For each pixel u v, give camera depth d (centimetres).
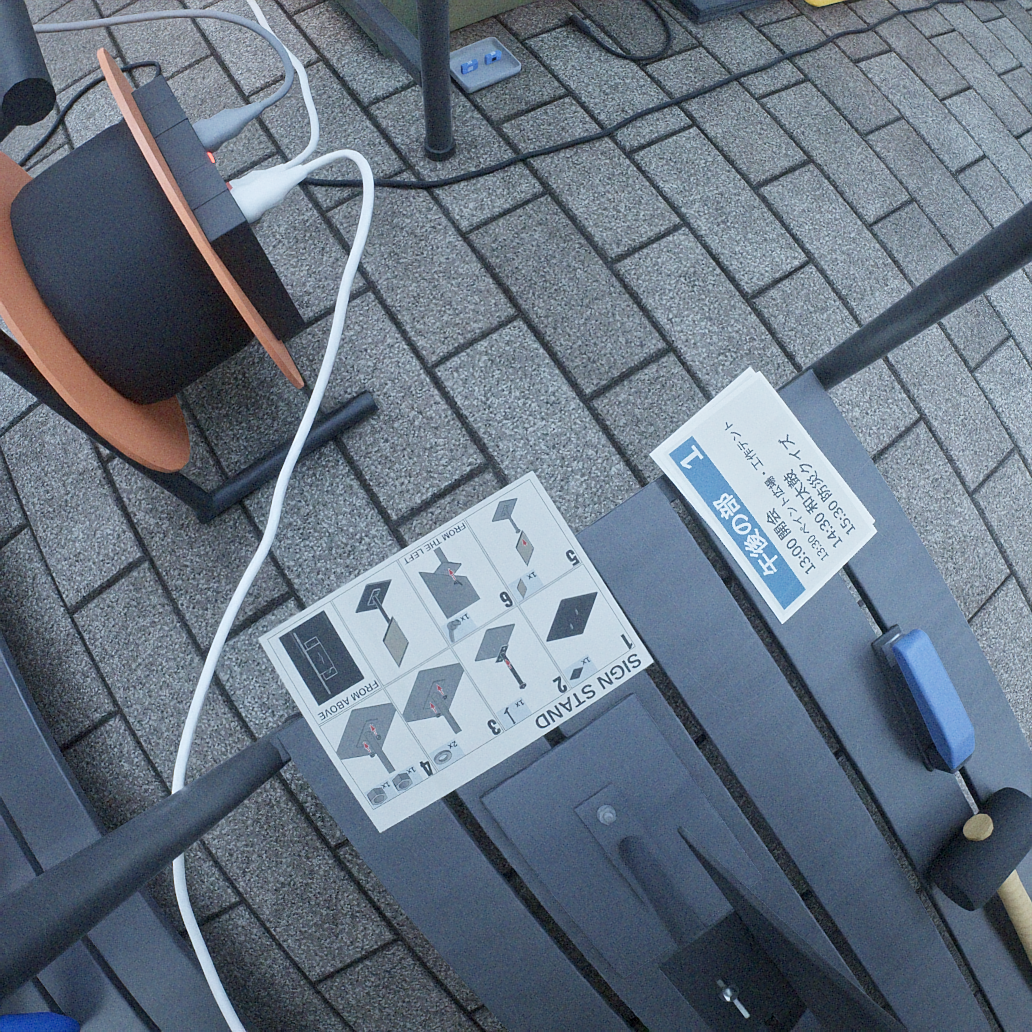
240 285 35.3
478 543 40.7
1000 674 54.8
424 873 37.0
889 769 40.4
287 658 38.5
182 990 33.7
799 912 38.2
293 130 58.2
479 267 57.0
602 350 56.5
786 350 58.5
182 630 49.5
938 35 71.0
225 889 46.0
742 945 21.1
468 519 40.9
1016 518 57.8
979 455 58.5
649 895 30.0
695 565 41.7
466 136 59.4
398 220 57.2
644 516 42.0
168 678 48.7
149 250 29.9
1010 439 59.6
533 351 56.0
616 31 63.8
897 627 41.7
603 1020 35.9
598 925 36.6
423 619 39.7
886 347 38.0
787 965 17.1
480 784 38.3
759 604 41.6
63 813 35.1
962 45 70.9
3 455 50.5
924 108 66.8
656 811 38.2
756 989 20.8
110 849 18.6
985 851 35.5
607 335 56.8
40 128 56.3
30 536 49.5
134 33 59.4
